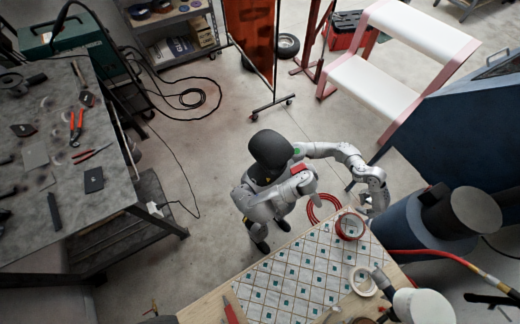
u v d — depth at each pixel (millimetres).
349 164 775
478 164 905
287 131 2262
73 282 1354
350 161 775
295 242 907
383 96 1965
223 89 2507
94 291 1576
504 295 747
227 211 1866
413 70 2736
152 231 1540
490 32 3146
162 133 2211
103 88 1607
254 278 843
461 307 824
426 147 1076
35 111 1177
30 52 1439
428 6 3418
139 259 1679
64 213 938
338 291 830
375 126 2320
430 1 3487
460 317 779
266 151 626
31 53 1446
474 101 818
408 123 1102
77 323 1356
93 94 1228
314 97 2486
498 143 812
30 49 1428
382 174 700
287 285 835
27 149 1071
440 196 847
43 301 1226
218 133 2228
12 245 875
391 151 2183
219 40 2632
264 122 2307
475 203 774
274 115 2353
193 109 2362
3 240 883
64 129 1133
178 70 2629
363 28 1985
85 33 1511
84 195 976
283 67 2700
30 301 1162
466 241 879
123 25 2360
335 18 2709
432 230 874
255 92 2498
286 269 860
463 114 869
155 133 2209
